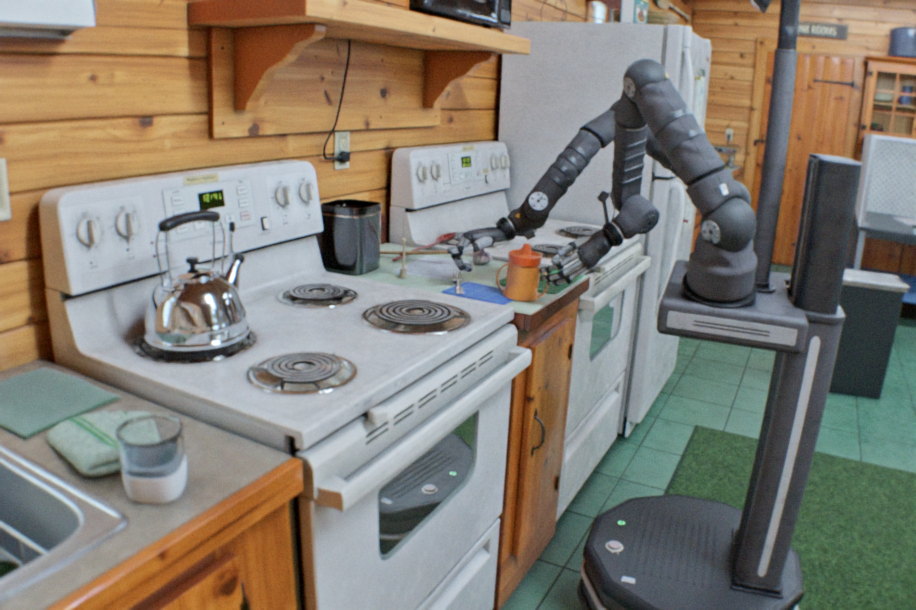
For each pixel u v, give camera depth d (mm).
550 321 1874
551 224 2782
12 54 1139
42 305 1289
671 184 2660
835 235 1397
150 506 859
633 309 2830
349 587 1180
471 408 1390
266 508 945
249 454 1009
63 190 1218
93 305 1286
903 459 2847
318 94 1900
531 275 1740
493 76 2881
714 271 1395
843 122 6007
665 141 1408
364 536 1199
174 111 1498
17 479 904
